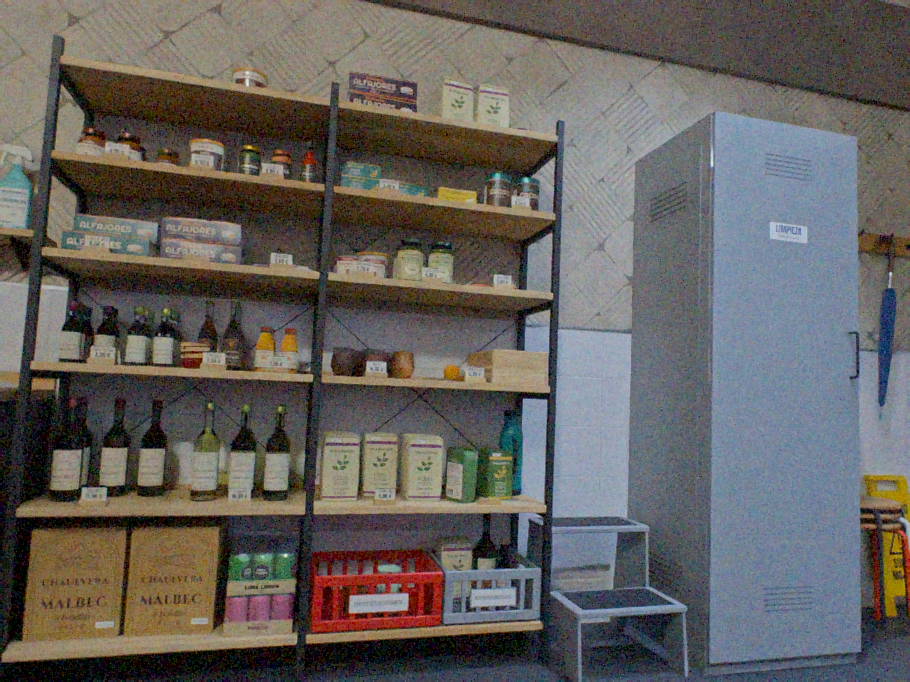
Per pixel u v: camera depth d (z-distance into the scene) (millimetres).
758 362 2139
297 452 2219
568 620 1996
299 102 1972
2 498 1706
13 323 2014
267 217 2245
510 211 2124
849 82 2958
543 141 2191
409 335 2354
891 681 2050
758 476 2109
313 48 2329
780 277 2187
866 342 2927
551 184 2551
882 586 2321
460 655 2107
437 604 1979
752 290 2152
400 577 1953
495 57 2522
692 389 2183
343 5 2370
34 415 1886
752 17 2833
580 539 2482
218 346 2173
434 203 2055
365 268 2007
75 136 2097
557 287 2156
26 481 1859
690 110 2753
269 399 2206
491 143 2228
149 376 2109
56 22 2105
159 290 2135
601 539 2506
